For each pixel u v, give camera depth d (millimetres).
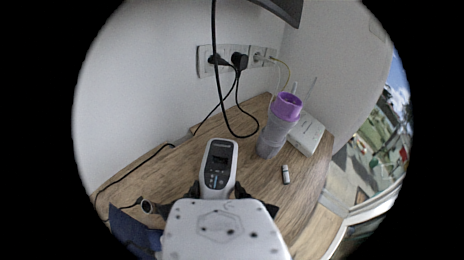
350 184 697
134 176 153
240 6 158
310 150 254
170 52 146
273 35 308
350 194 601
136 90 131
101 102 67
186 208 73
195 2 97
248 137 305
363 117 261
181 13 101
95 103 52
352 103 263
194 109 281
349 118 293
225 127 321
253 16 203
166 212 72
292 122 161
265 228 59
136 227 61
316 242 320
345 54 202
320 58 289
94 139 60
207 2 111
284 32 327
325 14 157
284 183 209
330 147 309
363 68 168
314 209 580
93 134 57
